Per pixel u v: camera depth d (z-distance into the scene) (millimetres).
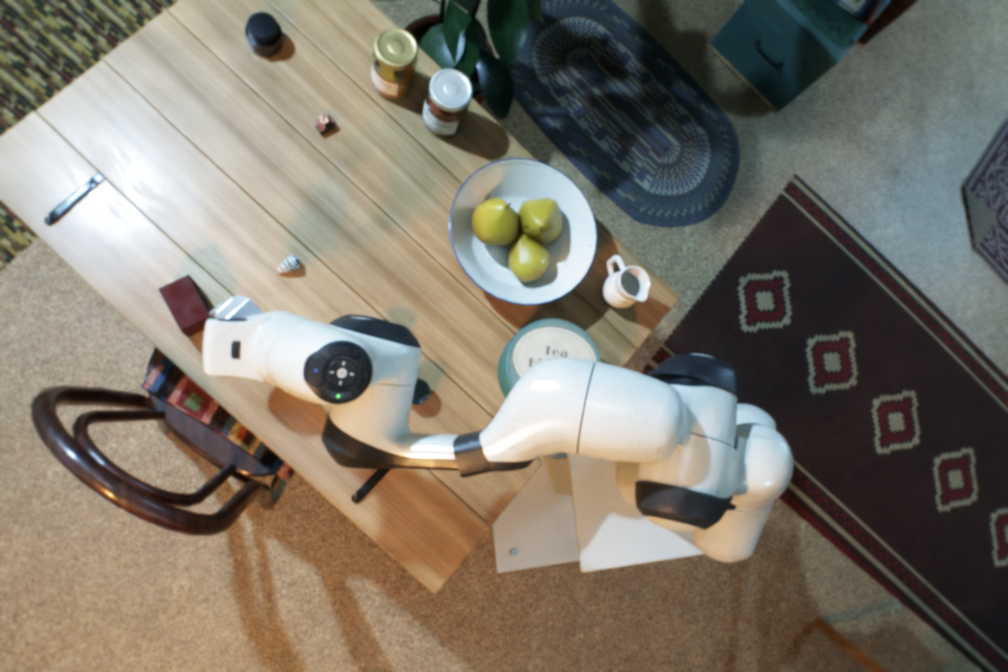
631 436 737
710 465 792
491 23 1436
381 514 1118
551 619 1897
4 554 1613
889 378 2281
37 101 1794
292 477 1800
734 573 2045
